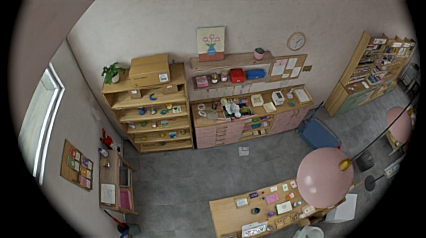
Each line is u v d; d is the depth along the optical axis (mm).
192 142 2968
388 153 2742
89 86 2147
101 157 2063
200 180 2760
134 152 3026
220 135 2796
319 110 3850
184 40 2027
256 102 2736
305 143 3257
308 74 2942
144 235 1926
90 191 1503
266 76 2504
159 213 2265
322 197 587
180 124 2647
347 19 2235
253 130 3092
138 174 2727
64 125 1400
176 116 2374
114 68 1899
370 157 2584
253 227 1362
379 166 2566
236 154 3135
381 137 3120
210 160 3039
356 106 3738
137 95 2138
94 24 1608
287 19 2085
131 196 2241
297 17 2086
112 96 2129
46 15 81
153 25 1814
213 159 3055
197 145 2981
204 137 2821
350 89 3137
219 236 1444
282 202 1724
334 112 3566
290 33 2247
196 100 2780
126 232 1608
